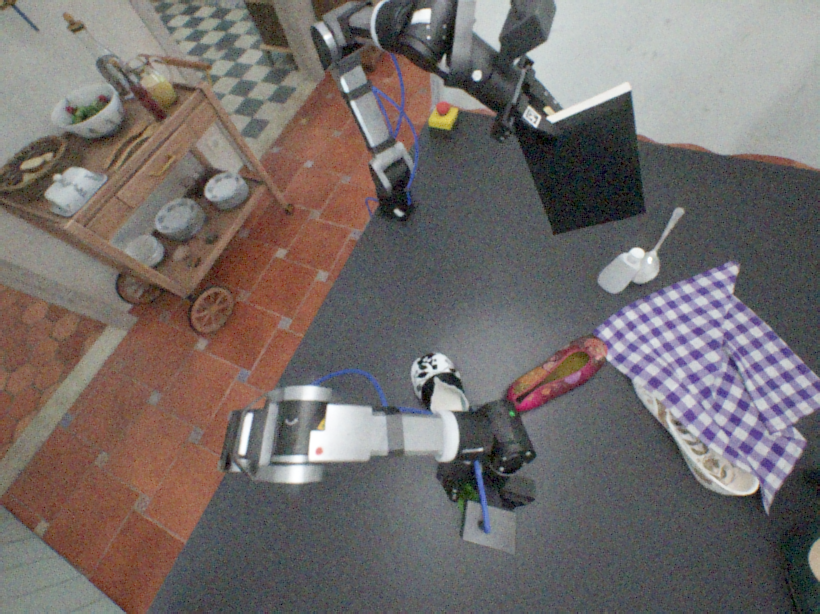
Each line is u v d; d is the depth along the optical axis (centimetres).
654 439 60.3
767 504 52.7
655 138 89.9
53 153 118.8
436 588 54.7
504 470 41.8
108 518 140.9
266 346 167.4
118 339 179.0
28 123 123.6
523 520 57.3
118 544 136.2
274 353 165.1
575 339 67.8
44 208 113.7
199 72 287.3
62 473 151.4
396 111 234.6
